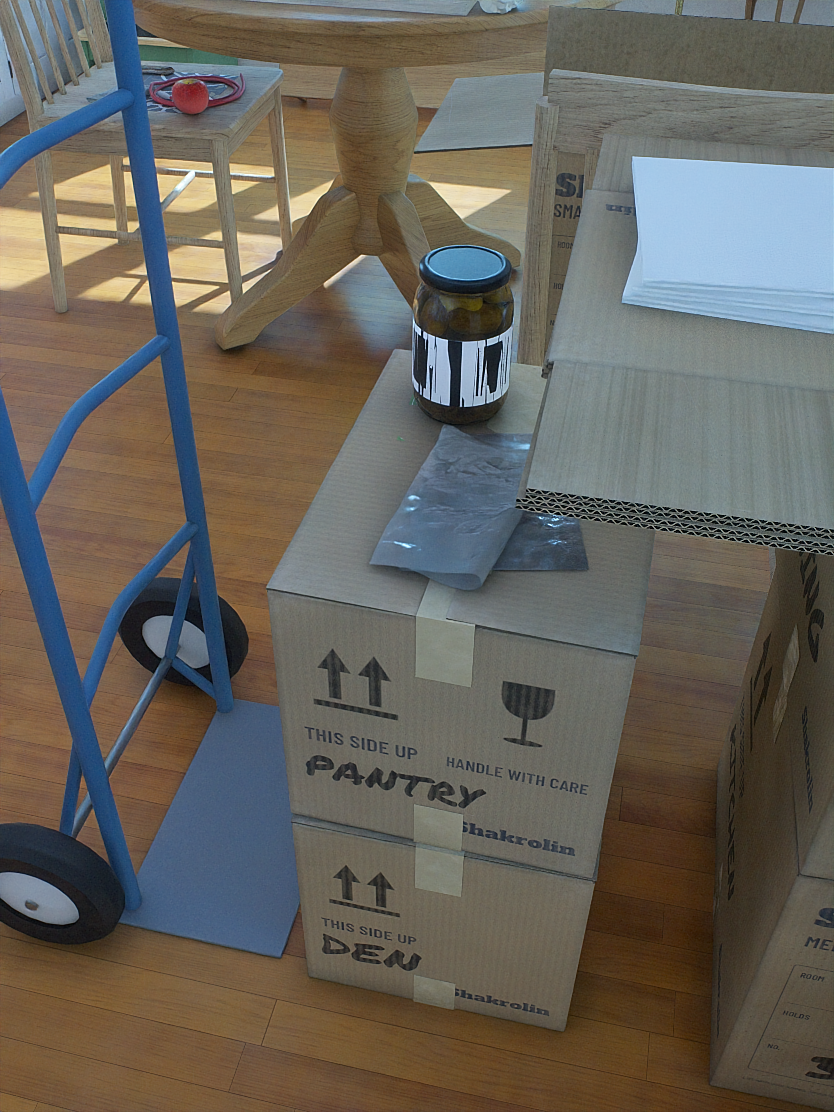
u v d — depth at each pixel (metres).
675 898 1.374
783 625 1.143
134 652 1.602
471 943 1.158
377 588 0.903
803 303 0.775
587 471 0.642
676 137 1.095
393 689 0.941
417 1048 1.224
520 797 0.990
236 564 1.855
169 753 1.542
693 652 1.707
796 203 0.883
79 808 1.342
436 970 1.211
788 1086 1.157
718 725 1.593
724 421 0.686
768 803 1.112
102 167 3.213
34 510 0.962
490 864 1.062
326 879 1.143
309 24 1.678
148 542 1.896
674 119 1.084
